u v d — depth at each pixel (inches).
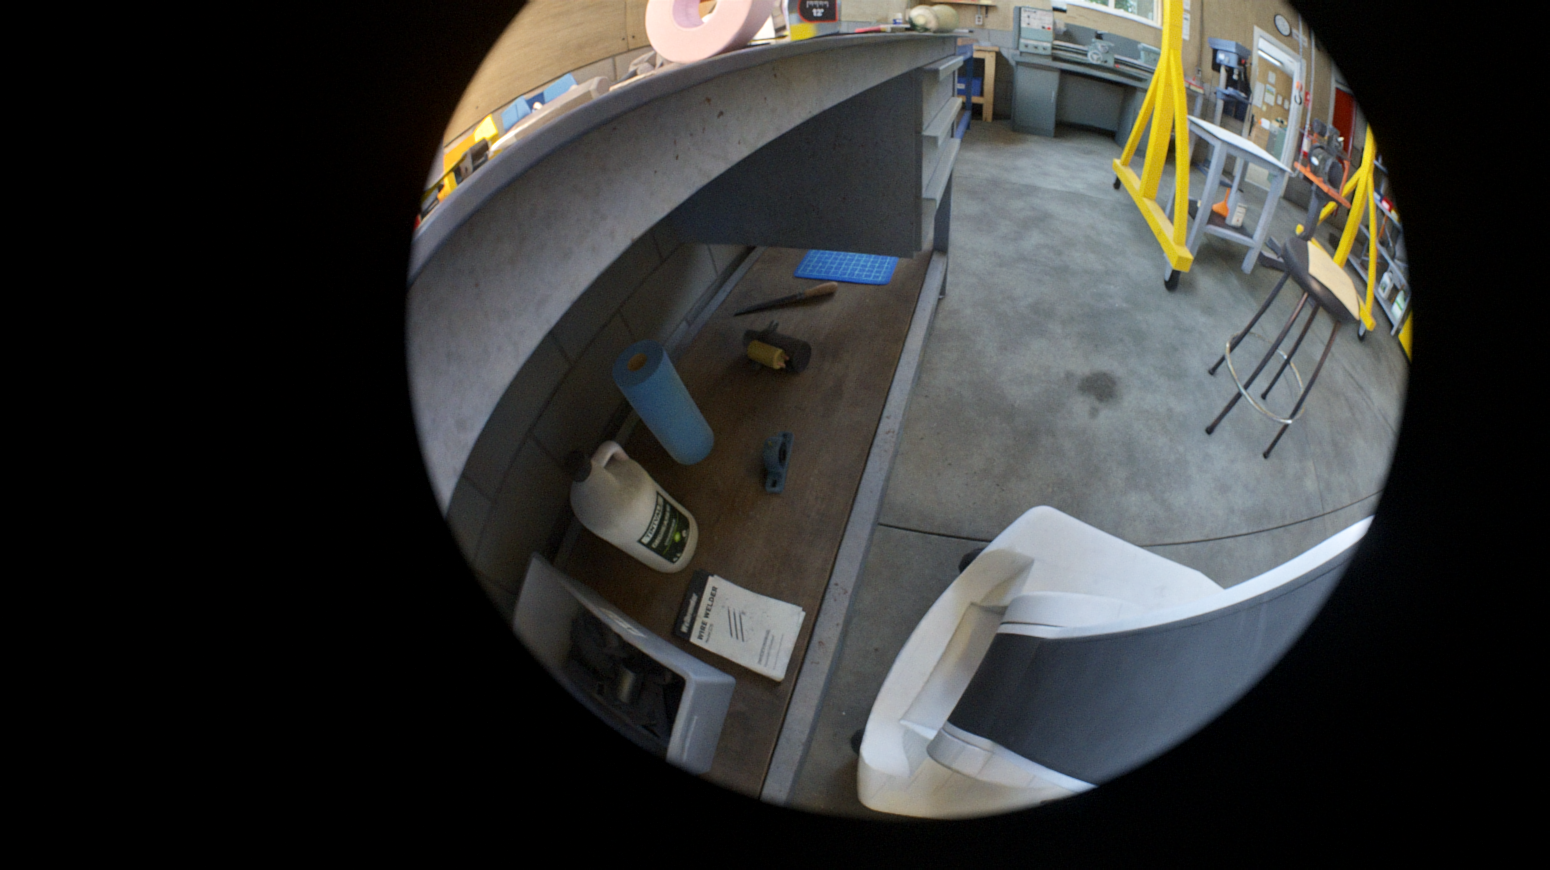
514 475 17.40
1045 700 6.02
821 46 6.11
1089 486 34.83
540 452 21.00
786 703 14.82
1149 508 31.97
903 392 34.64
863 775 7.88
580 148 3.16
